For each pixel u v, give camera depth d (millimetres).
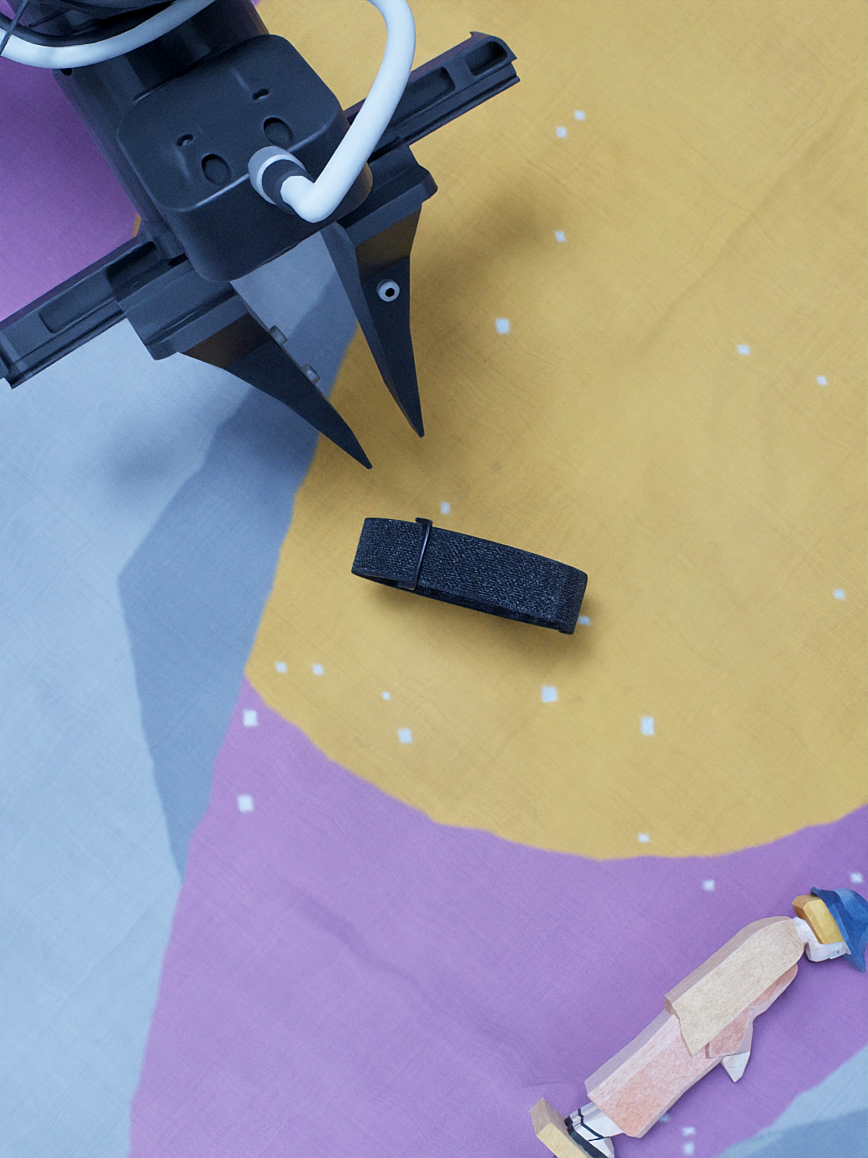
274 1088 548
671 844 551
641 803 552
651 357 560
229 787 554
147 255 456
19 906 552
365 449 560
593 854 551
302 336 562
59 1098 548
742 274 562
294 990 550
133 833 553
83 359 563
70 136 567
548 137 565
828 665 554
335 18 569
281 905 551
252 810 553
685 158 564
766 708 553
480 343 561
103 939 551
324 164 359
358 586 557
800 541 556
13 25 381
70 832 553
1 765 555
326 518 559
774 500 557
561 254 563
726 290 561
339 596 557
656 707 554
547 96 566
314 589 557
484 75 457
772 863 550
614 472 558
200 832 553
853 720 553
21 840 554
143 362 562
